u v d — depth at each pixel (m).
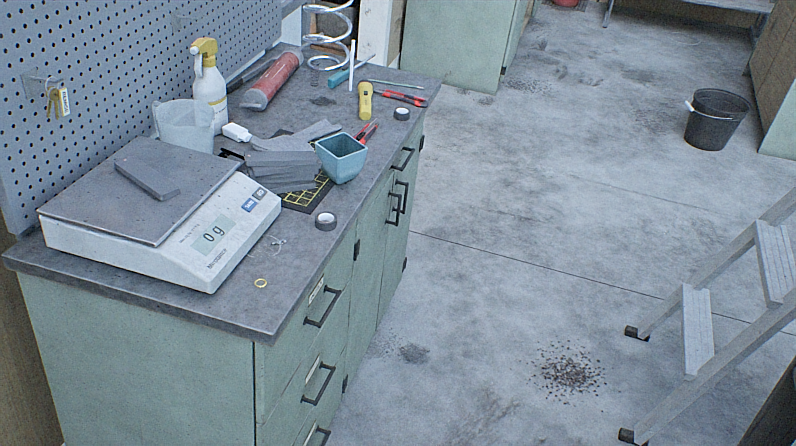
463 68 4.076
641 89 4.388
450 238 2.954
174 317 1.258
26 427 1.722
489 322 2.569
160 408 1.469
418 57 4.121
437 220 3.049
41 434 1.786
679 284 2.871
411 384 2.296
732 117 3.648
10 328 1.568
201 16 1.564
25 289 1.368
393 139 1.790
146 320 1.316
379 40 3.805
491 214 3.130
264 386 1.338
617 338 2.578
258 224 1.373
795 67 3.659
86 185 1.319
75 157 1.389
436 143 3.593
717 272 2.285
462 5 3.874
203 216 1.317
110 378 1.459
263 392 1.345
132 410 1.503
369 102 1.876
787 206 2.088
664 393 2.391
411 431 2.150
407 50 4.117
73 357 1.454
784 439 1.973
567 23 5.209
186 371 1.370
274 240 1.409
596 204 3.286
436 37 4.020
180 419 1.470
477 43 3.968
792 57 3.761
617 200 3.332
